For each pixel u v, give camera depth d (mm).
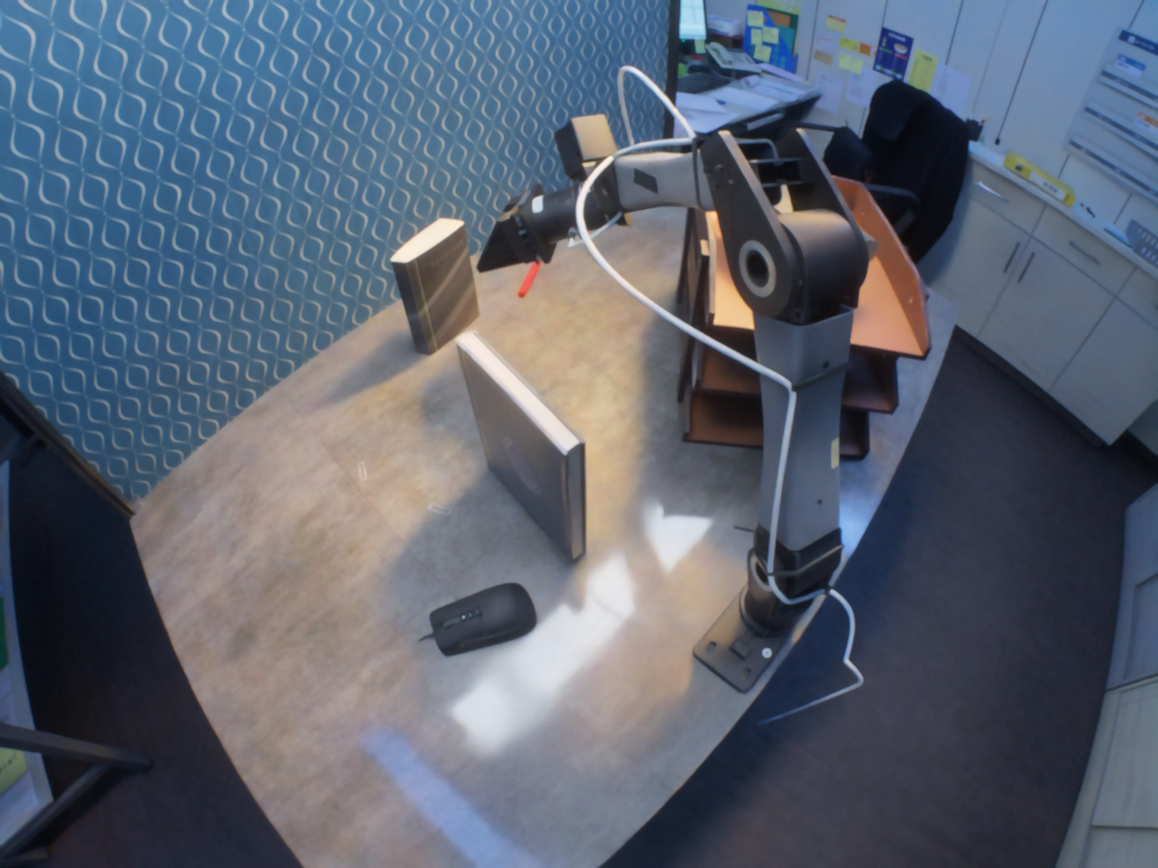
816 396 345
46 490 1477
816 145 2003
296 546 580
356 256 734
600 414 690
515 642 514
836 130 1561
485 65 671
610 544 580
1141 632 883
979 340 1727
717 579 549
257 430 692
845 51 1557
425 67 604
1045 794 769
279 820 376
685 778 421
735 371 591
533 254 604
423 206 773
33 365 385
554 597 544
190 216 484
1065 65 916
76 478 1517
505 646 512
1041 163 1222
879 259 579
